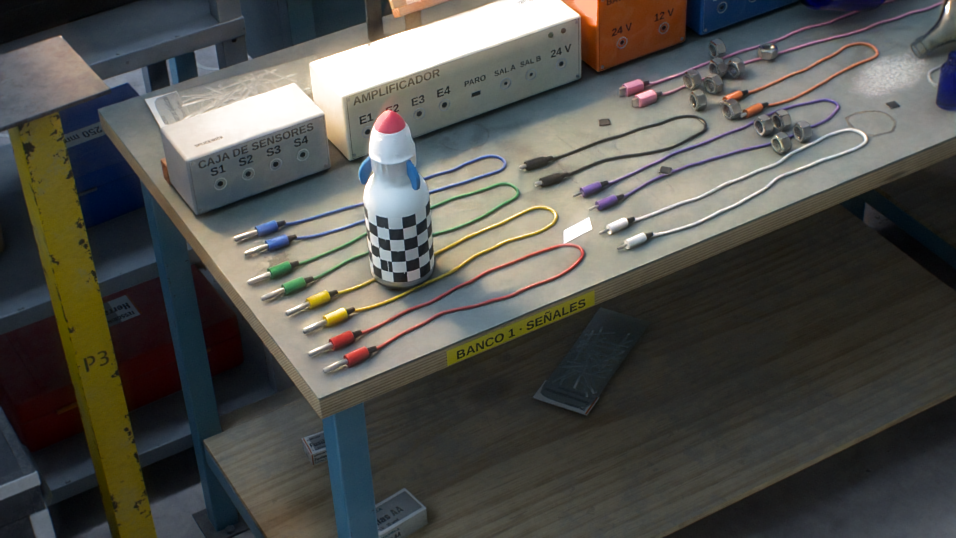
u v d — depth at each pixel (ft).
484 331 6.325
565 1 7.699
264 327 6.396
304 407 8.892
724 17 7.892
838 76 7.592
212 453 8.651
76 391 7.231
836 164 7.057
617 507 8.225
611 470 8.424
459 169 7.156
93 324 6.940
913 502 9.107
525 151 7.239
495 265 6.627
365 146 7.200
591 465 8.458
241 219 6.946
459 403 8.861
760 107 7.367
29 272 8.465
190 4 8.117
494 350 9.180
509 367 9.065
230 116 7.009
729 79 7.614
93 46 7.846
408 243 6.364
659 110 7.441
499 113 7.482
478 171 7.137
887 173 7.074
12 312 8.221
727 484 8.312
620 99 7.526
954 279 10.573
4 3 7.786
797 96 7.458
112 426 7.274
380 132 6.143
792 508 9.113
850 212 10.009
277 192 7.085
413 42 7.315
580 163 7.149
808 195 6.895
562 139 7.298
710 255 6.765
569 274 6.562
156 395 9.406
